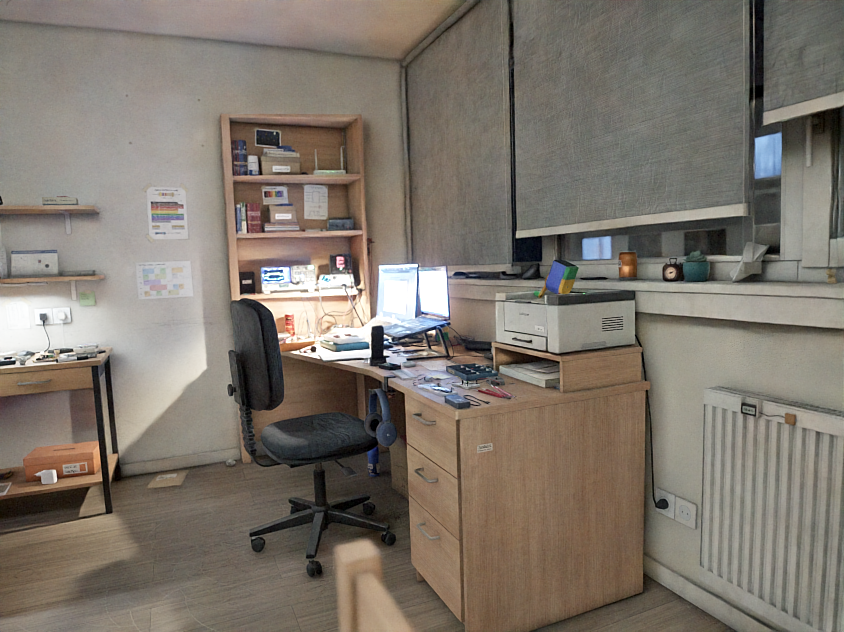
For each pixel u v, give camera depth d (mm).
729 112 1591
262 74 3399
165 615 1901
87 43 3024
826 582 1368
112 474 2903
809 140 1502
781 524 1462
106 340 3172
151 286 3244
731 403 1579
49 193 3009
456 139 3116
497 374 2025
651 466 1934
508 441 1670
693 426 1833
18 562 2275
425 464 1873
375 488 2970
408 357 2557
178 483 3109
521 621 1739
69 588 2077
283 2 2846
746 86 1538
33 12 2798
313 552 2133
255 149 3397
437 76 3279
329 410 3700
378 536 2435
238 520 2633
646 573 2048
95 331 3147
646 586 1977
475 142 2926
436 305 2590
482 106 2839
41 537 2498
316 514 2367
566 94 2241
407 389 1919
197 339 3366
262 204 3438
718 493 1638
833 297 1353
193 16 2954
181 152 3255
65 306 3079
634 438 1867
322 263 3611
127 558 2297
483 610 1680
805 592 1411
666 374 1923
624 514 1875
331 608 1921
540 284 2461
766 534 1513
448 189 3242
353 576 675
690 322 1817
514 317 1977
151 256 3233
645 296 1921
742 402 1537
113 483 3145
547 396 1725
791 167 1625
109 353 3021
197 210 3313
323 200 3583
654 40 1818
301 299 3575
